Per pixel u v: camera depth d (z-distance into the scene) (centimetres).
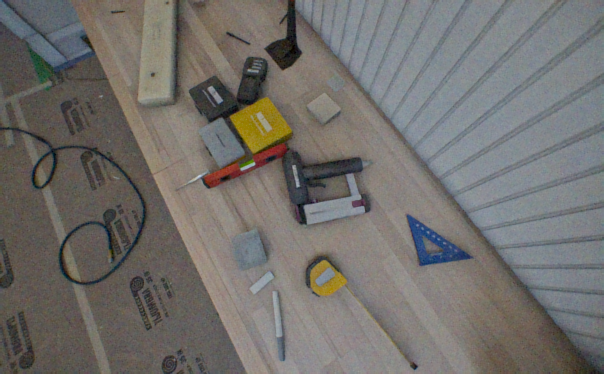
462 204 62.5
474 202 58.7
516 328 55.5
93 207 158.9
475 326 55.7
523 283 58.1
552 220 44.8
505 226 54.4
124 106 73.2
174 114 72.2
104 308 141.8
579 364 53.4
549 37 32.8
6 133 175.0
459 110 49.9
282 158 64.0
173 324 139.2
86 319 140.3
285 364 54.0
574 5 29.4
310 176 62.5
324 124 69.8
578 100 33.5
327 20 72.2
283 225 62.7
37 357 135.2
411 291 58.0
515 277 58.6
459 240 61.2
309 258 60.4
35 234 154.4
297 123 70.9
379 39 58.7
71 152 170.3
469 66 43.7
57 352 135.7
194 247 61.4
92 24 82.6
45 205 159.7
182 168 67.4
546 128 38.4
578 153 36.5
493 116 44.5
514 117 41.6
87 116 178.3
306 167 63.2
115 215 157.3
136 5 84.8
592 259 42.2
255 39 79.9
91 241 152.8
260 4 84.3
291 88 74.3
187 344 136.2
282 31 80.7
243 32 80.8
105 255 150.3
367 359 54.1
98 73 189.2
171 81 72.1
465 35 41.7
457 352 54.3
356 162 63.2
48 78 188.3
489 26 38.2
